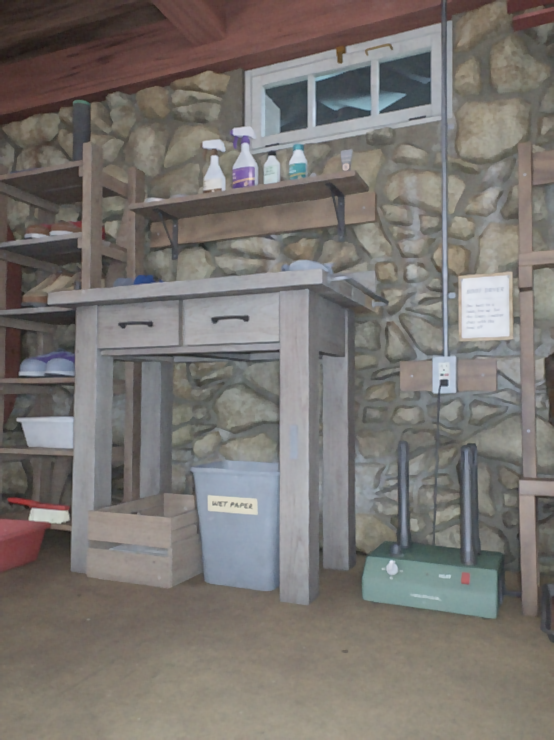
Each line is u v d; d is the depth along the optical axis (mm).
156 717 1060
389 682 1191
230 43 2391
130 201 2449
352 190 2098
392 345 2107
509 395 1934
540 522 1915
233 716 1062
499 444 1944
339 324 1934
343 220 2143
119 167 2652
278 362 2312
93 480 1931
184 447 2469
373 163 2181
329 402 2001
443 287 1980
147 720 1050
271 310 1710
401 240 2105
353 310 2064
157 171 2582
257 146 2437
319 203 2187
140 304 1890
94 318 1958
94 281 2212
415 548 1778
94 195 2222
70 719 1056
